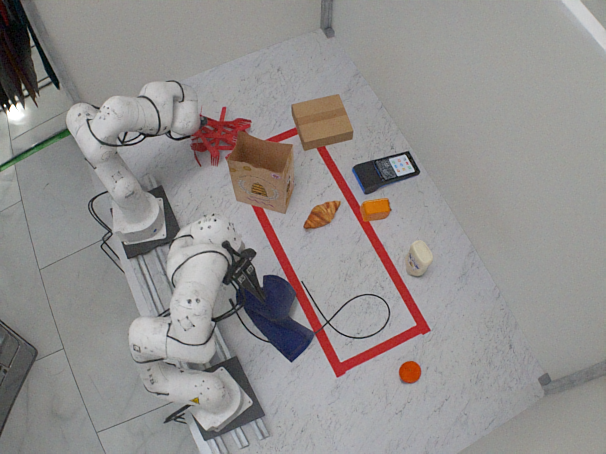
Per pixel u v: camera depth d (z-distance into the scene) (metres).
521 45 0.997
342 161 1.719
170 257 1.084
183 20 1.594
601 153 0.905
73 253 2.391
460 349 1.493
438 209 1.658
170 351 1.002
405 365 1.435
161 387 1.140
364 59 1.773
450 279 1.573
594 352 1.161
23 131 2.651
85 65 1.547
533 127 1.088
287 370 1.473
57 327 2.253
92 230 2.432
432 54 1.353
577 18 0.573
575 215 1.066
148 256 1.597
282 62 1.870
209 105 1.800
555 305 1.279
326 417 1.423
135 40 1.568
